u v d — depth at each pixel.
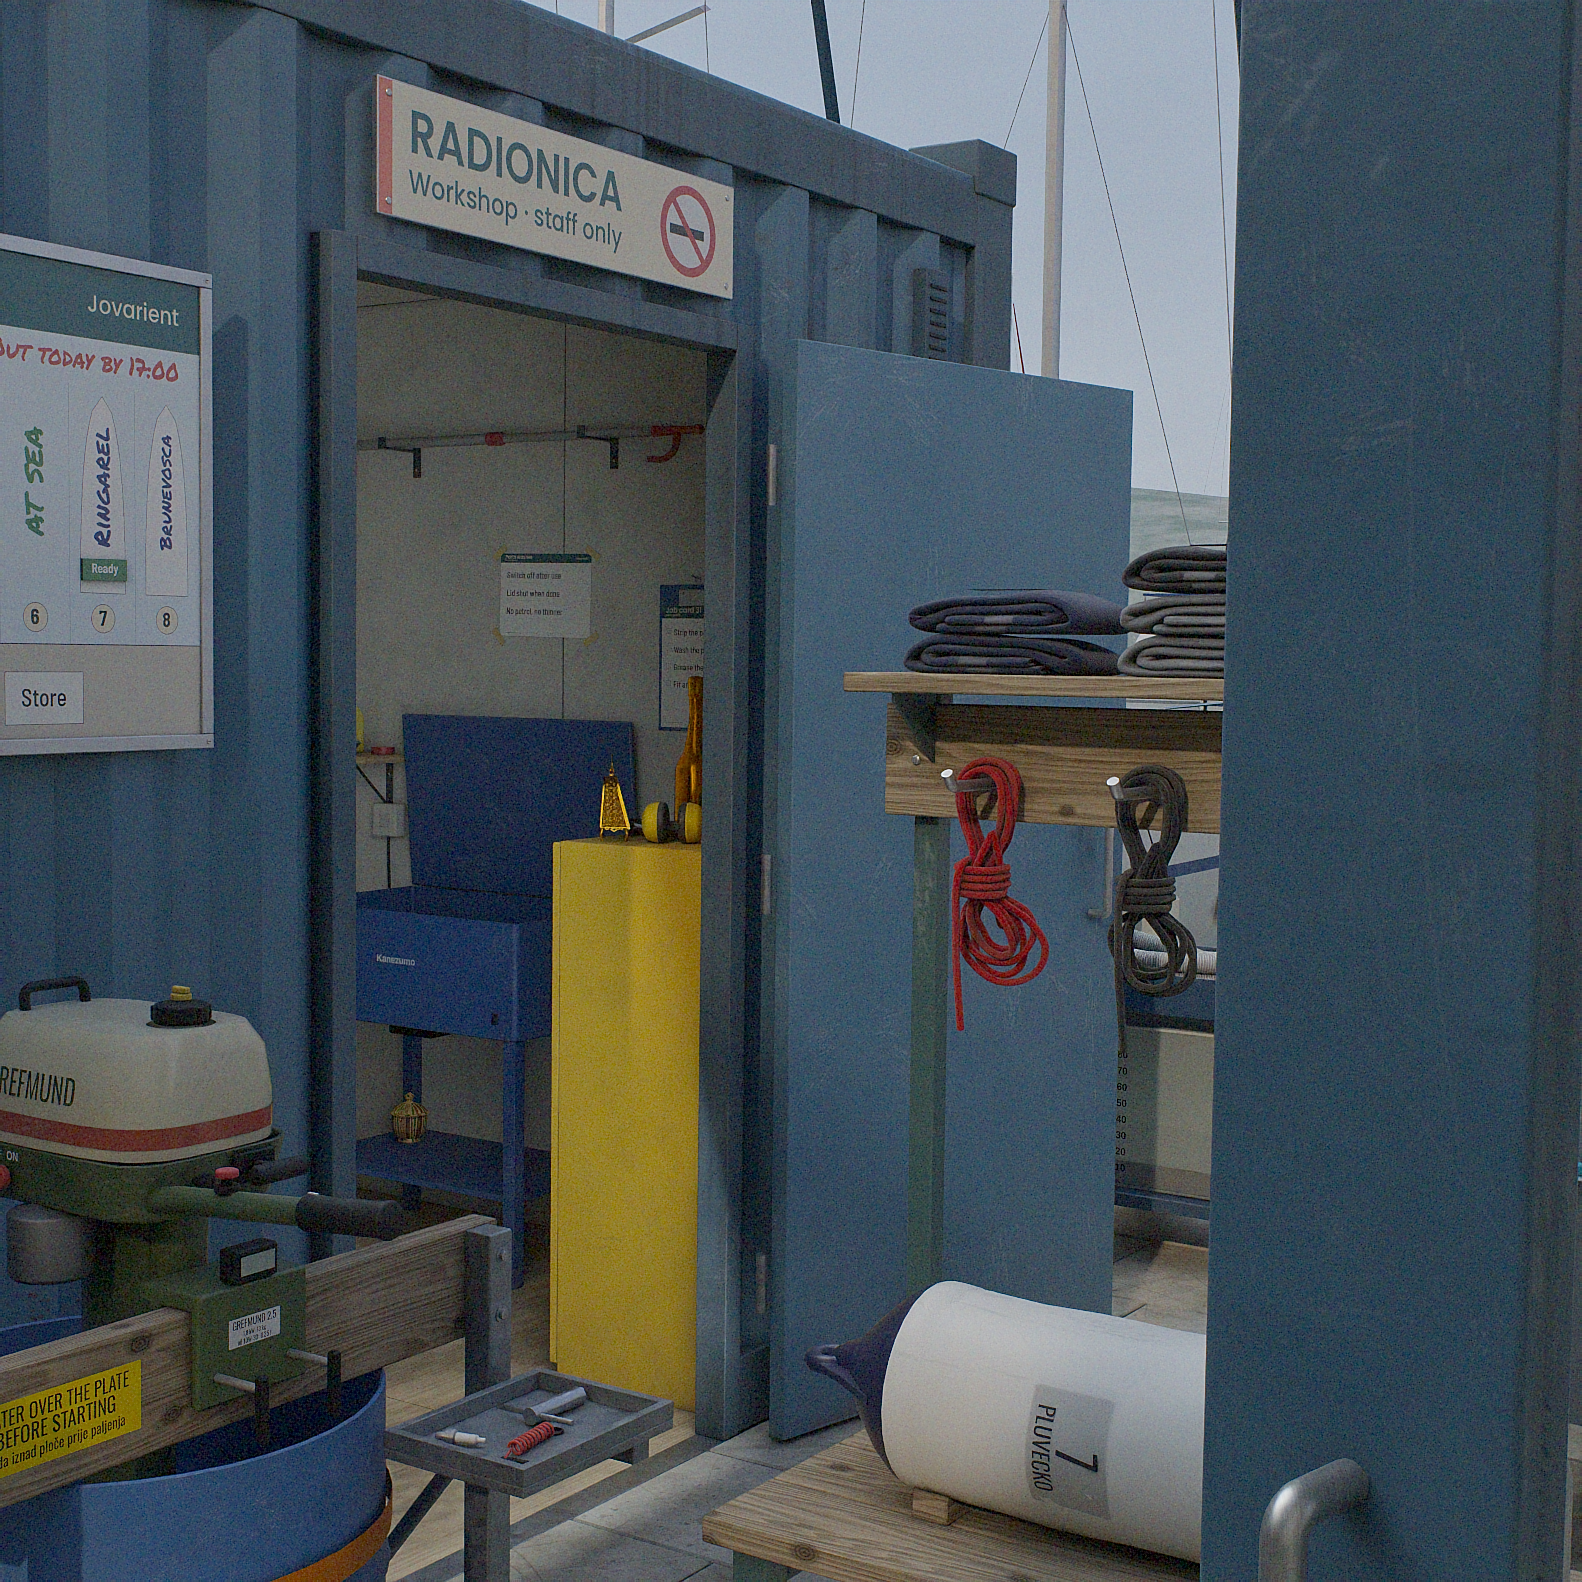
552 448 5.507
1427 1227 0.826
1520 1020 0.796
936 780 2.301
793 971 4.037
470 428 5.655
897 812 2.330
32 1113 2.292
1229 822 0.883
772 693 4.165
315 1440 2.266
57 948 2.854
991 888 2.203
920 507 4.207
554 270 3.617
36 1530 2.125
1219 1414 0.897
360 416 5.869
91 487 2.808
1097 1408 1.995
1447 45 0.803
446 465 5.707
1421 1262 0.828
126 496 2.855
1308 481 0.851
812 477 3.999
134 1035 2.259
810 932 4.062
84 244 2.813
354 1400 2.587
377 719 5.886
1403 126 0.817
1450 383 0.807
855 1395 2.160
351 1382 2.593
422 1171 5.308
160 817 2.960
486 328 5.609
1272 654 0.866
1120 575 4.657
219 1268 2.324
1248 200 0.866
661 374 5.308
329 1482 2.288
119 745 2.859
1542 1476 0.817
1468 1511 0.818
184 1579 2.166
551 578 5.527
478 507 5.652
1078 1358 2.035
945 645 2.207
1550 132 0.776
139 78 2.855
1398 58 0.817
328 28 3.122
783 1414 4.087
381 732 5.880
